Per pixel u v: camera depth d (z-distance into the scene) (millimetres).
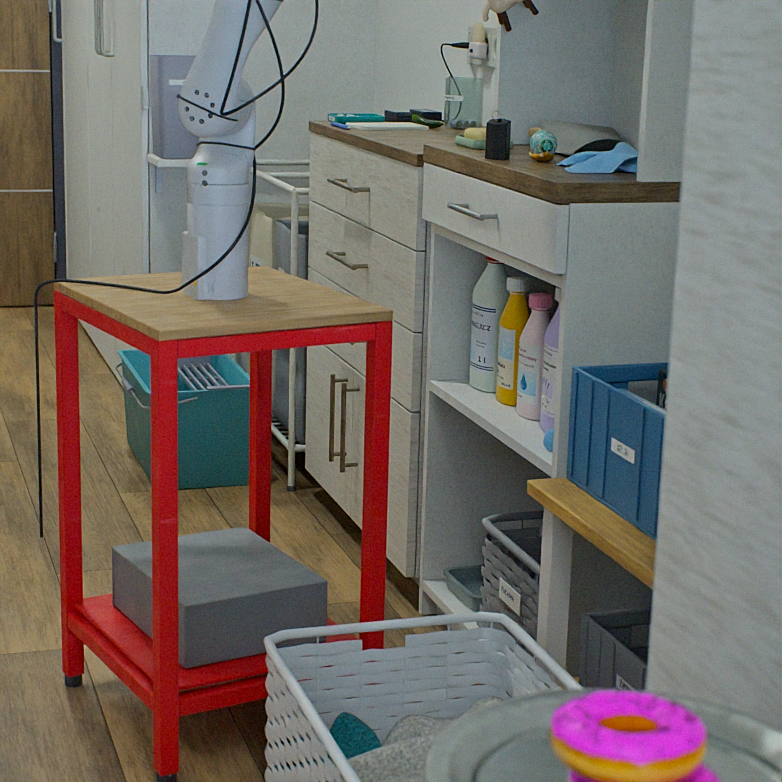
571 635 2487
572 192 2314
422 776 2149
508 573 2661
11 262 5819
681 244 1425
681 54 2317
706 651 1415
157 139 4067
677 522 1456
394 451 3101
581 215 2328
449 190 2744
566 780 1159
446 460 2996
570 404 2350
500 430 2622
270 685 2263
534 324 2660
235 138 2423
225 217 2399
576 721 1091
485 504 3041
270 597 2461
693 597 1434
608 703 1129
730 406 1356
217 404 3746
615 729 1126
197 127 2358
